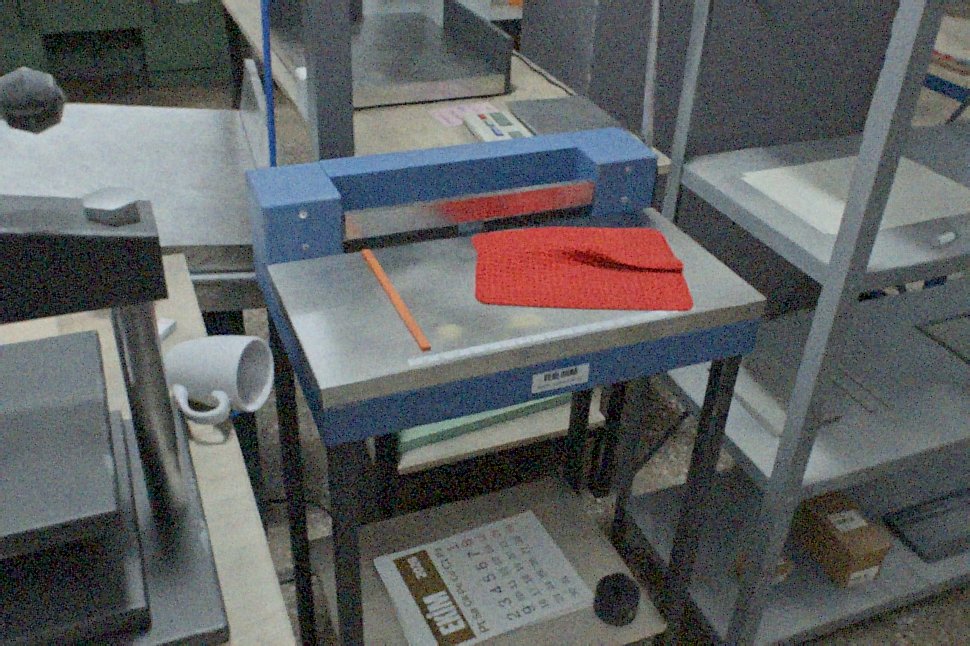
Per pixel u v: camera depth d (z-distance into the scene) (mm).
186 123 2015
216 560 868
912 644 1929
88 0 4287
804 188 1528
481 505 1841
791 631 1770
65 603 757
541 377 1174
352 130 1461
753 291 1276
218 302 1665
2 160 1775
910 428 1650
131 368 781
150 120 1989
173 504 869
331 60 1390
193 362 1017
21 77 639
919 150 1700
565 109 1841
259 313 2899
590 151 1444
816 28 2476
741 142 2580
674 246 1380
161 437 826
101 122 1939
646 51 2309
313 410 1126
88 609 753
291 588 1985
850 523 1877
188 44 4539
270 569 861
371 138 1824
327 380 1063
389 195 1376
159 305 1238
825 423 1647
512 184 1450
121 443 926
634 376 1240
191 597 803
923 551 1934
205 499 935
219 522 909
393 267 1291
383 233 1325
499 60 2052
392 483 1962
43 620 742
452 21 2273
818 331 1342
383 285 1234
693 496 1456
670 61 2352
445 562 1702
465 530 1782
